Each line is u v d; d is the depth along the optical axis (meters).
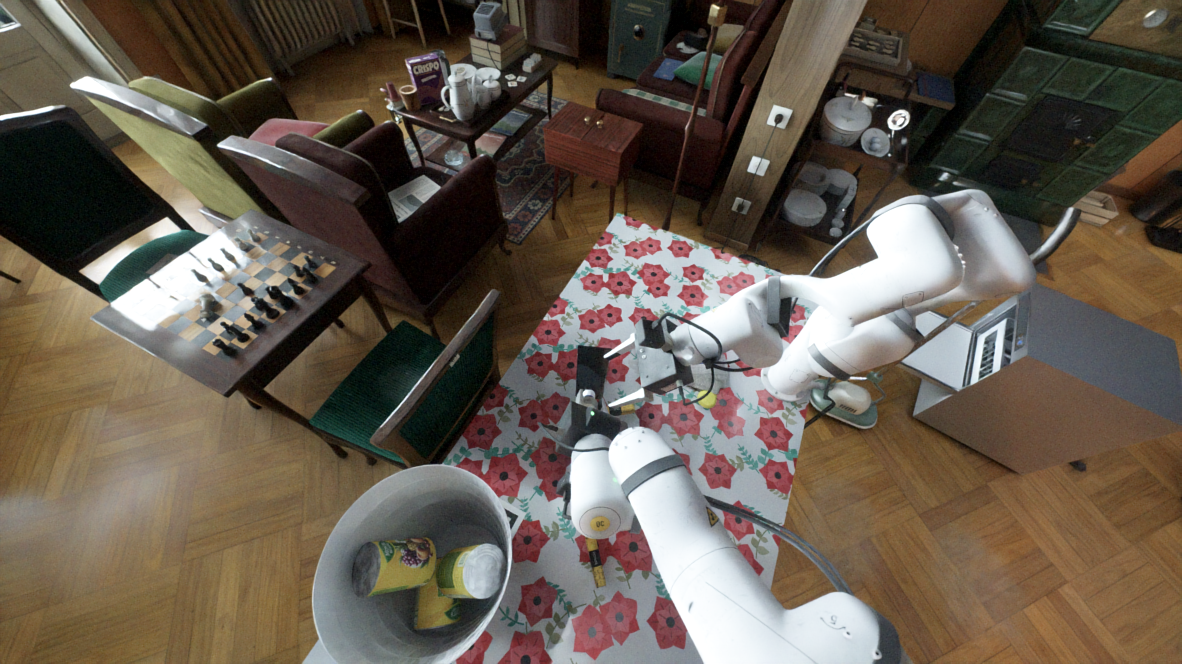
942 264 0.565
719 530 0.427
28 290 2.058
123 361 1.874
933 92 2.763
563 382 1.083
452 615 0.687
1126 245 2.706
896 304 0.603
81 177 1.428
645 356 0.748
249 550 1.493
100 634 1.341
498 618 0.796
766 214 2.685
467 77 2.441
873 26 2.429
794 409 1.075
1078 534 1.678
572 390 1.071
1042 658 1.441
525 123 2.811
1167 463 1.871
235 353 1.160
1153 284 2.515
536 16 3.409
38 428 1.690
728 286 1.300
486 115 2.244
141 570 1.442
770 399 1.088
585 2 3.273
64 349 1.891
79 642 1.327
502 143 2.669
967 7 2.652
